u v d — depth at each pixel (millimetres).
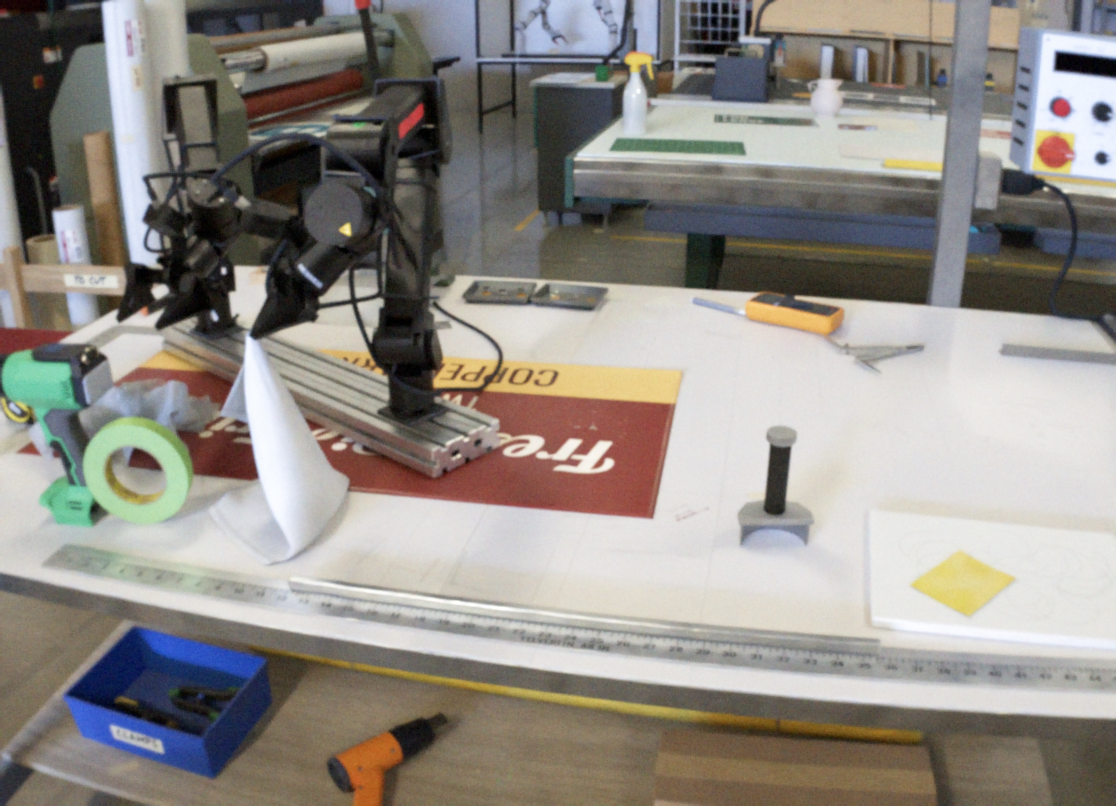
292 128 3650
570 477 1220
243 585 986
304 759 1543
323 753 1559
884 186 2914
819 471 1233
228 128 3033
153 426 1068
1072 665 849
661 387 1484
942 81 7036
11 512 1117
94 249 3243
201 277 1181
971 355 1618
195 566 1017
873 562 1013
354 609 953
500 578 1015
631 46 6222
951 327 1752
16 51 4888
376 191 952
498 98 11624
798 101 5561
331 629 928
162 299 1859
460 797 1477
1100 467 1229
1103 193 2787
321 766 1530
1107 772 1784
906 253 5546
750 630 900
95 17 5673
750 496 1174
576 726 1635
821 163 3025
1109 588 948
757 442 1311
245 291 1961
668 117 4025
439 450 1204
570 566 1036
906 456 1269
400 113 1069
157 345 1669
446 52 11515
